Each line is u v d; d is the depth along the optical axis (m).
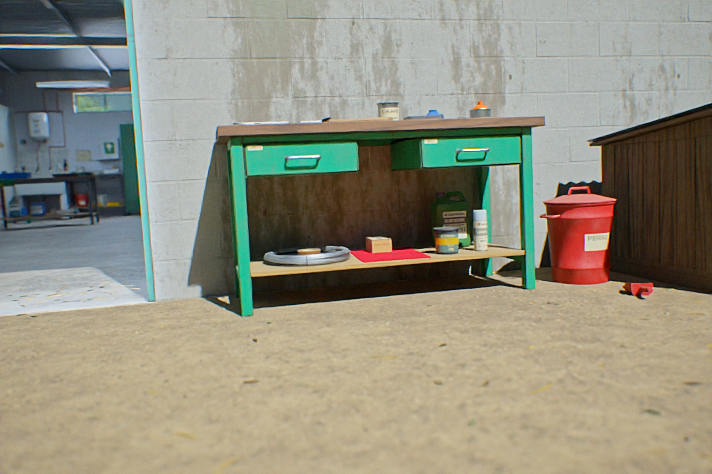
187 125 3.208
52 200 13.485
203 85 3.210
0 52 11.374
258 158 2.732
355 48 3.371
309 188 3.374
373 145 3.336
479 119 2.902
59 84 11.932
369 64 3.394
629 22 3.726
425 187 3.522
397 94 3.443
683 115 2.829
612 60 3.719
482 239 3.100
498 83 3.569
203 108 3.219
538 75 3.621
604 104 3.731
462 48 3.506
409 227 3.519
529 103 3.623
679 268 2.967
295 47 3.298
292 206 3.361
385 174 3.464
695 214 2.854
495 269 3.657
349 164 2.825
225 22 3.210
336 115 3.376
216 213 3.275
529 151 3.013
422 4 3.433
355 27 3.362
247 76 3.256
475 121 2.898
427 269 3.563
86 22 9.577
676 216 2.967
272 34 3.267
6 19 9.177
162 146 3.189
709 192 2.761
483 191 3.482
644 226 3.185
